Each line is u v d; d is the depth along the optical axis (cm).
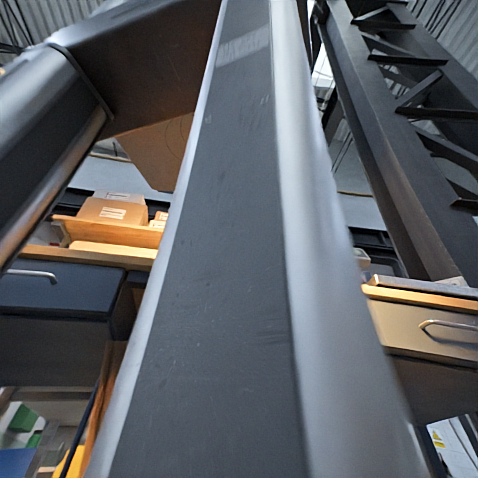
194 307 8.3
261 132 13.2
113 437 7.3
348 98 376.0
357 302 8.3
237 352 7.1
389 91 316.8
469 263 173.5
